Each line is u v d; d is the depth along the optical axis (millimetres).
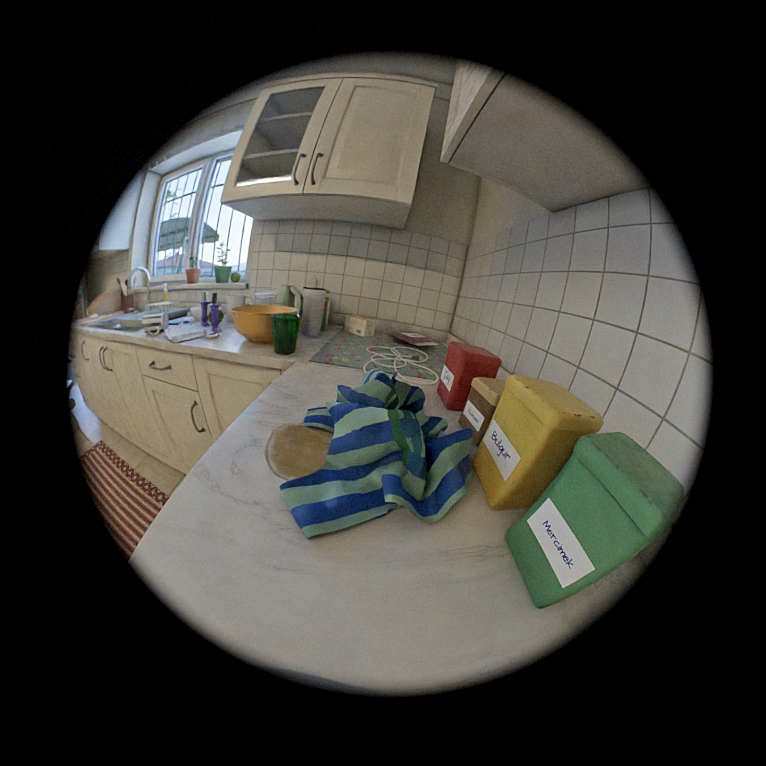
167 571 54
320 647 55
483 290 744
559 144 130
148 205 601
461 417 355
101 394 521
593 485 87
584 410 153
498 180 311
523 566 115
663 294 120
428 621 84
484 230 748
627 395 193
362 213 719
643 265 146
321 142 442
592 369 272
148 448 675
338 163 491
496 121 144
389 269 949
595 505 79
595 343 267
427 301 1018
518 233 502
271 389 354
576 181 190
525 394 182
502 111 119
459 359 372
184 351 465
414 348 828
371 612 89
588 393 276
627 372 197
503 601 93
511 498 179
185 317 760
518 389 196
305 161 473
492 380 330
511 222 543
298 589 94
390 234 880
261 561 105
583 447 103
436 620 84
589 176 157
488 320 692
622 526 53
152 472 678
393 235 883
